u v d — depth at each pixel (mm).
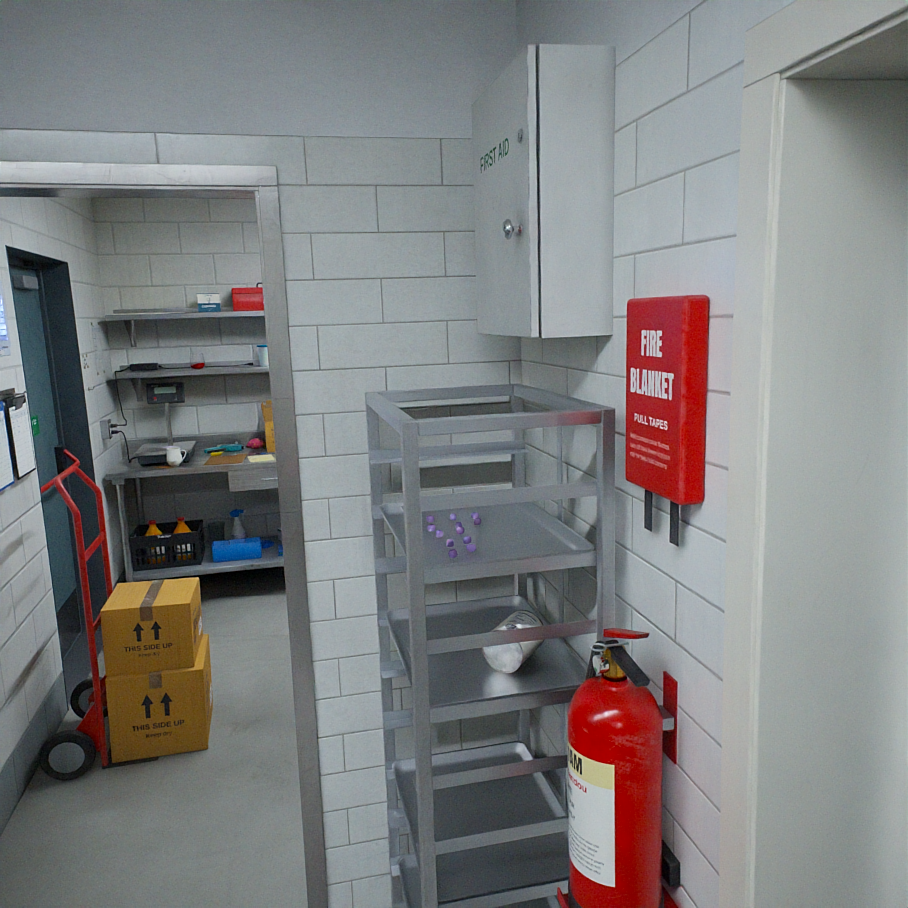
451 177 1747
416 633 1271
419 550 1248
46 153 1565
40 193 1632
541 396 1566
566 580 1661
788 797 1036
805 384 937
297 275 1709
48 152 1566
